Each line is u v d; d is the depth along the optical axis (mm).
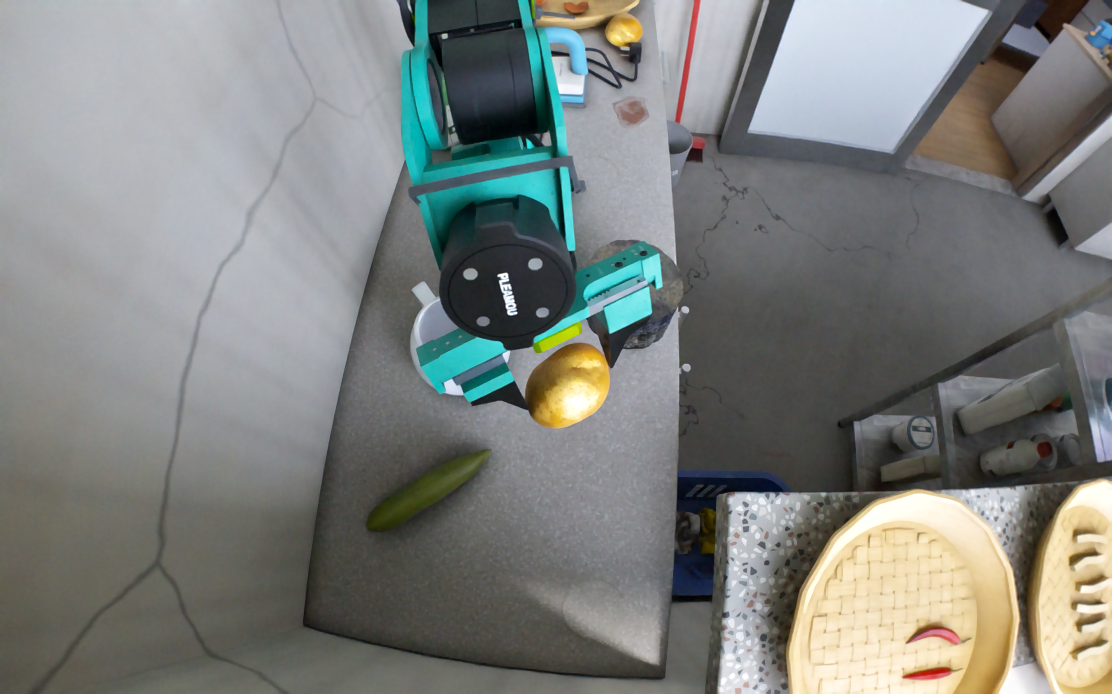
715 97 1635
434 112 205
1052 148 1416
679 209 1683
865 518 378
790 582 388
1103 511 358
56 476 197
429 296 526
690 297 1549
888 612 361
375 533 521
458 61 183
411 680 386
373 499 536
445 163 200
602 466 538
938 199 1679
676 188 1720
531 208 203
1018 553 366
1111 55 1112
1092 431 466
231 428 378
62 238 195
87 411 223
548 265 196
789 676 326
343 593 495
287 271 455
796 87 1417
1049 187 1549
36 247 178
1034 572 341
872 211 1658
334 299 562
